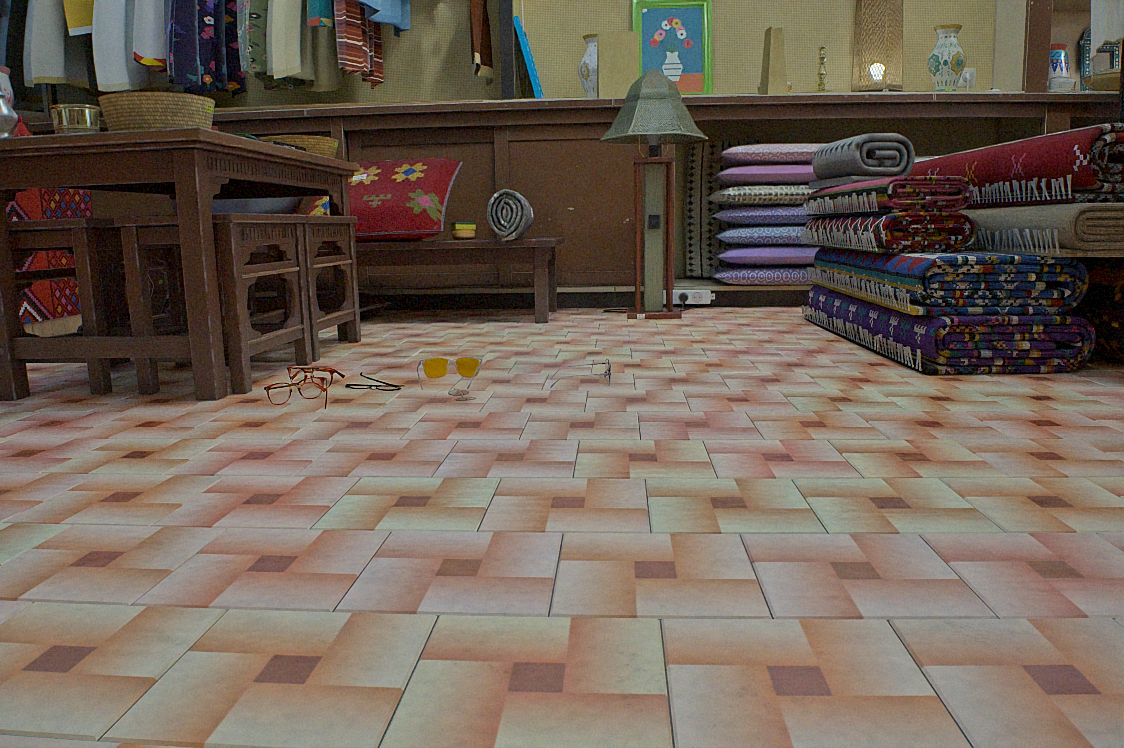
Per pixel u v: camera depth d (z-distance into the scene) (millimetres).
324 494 1048
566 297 3379
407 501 1017
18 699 580
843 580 767
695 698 579
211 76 3390
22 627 692
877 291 2019
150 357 1656
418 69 3714
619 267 3357
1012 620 677
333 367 2027
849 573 782
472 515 964
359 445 1286
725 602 728
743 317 2952
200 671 622
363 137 3343
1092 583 741
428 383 1794
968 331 1768
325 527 931
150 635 679
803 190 3146
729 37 3597
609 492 1039
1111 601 704
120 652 650
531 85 3695
